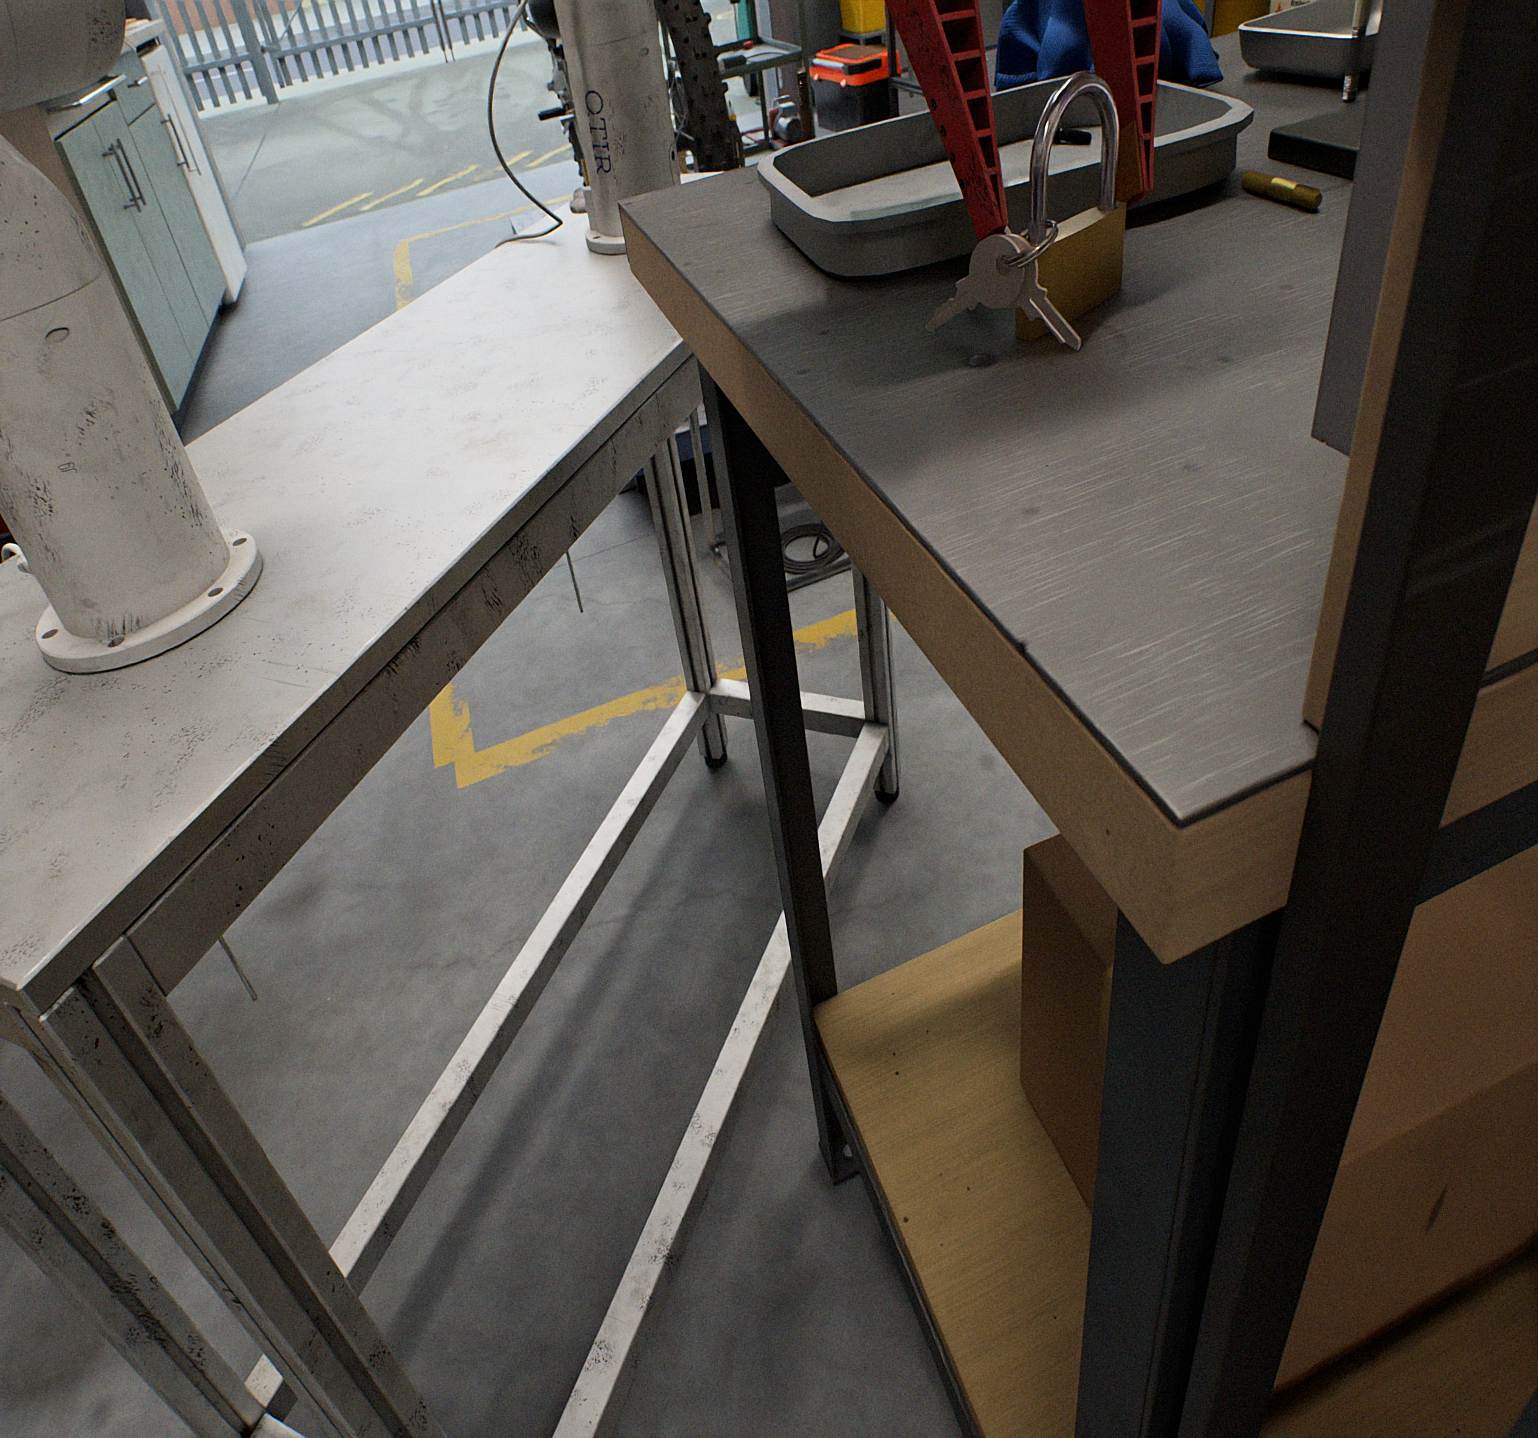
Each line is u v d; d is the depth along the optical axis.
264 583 0.596
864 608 1.389
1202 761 0.217
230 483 0.716
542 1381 1.031
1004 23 0.681
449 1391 1.037
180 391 3.177
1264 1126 0.268
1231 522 0.283
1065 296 0.398
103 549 0.531
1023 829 1.485
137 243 3.143
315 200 5.825
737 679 1.858
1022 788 1.547
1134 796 0.221
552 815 1.661
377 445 0.727
